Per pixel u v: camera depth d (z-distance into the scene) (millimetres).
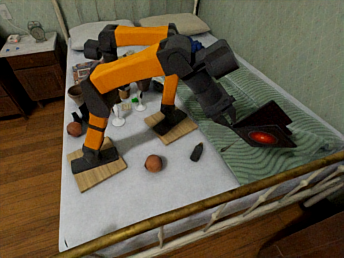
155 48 396
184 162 812
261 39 1356
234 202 701
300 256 718
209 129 913
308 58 1073
